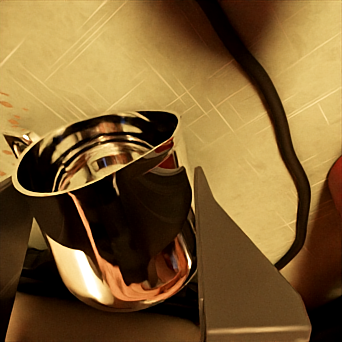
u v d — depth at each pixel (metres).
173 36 0.121
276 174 0.176
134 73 0.131
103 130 0.145
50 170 0.133
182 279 0.131
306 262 0.246
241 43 0.120
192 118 0.147
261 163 0.169
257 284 0.067
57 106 0.140
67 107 0.141
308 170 0.175
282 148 0.157
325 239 0.224
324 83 0.137
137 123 0.145
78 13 0.114
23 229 0.117
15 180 0.105
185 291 0.229
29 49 0.122
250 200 0.191
